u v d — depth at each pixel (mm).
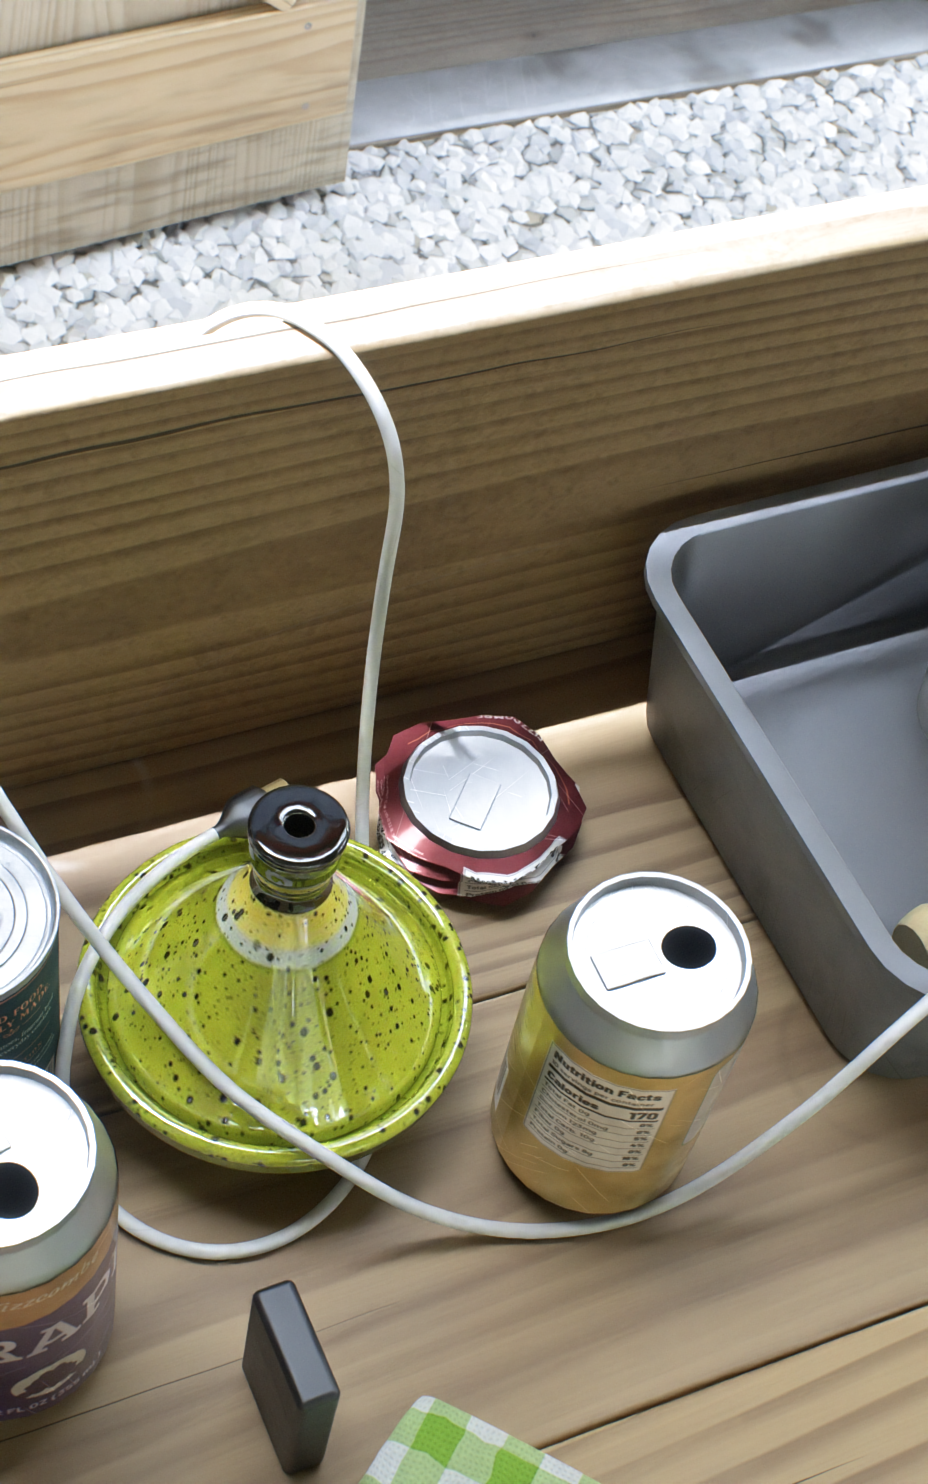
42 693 756
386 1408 682
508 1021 767
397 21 2577
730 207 2467
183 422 676
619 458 777
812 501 814
